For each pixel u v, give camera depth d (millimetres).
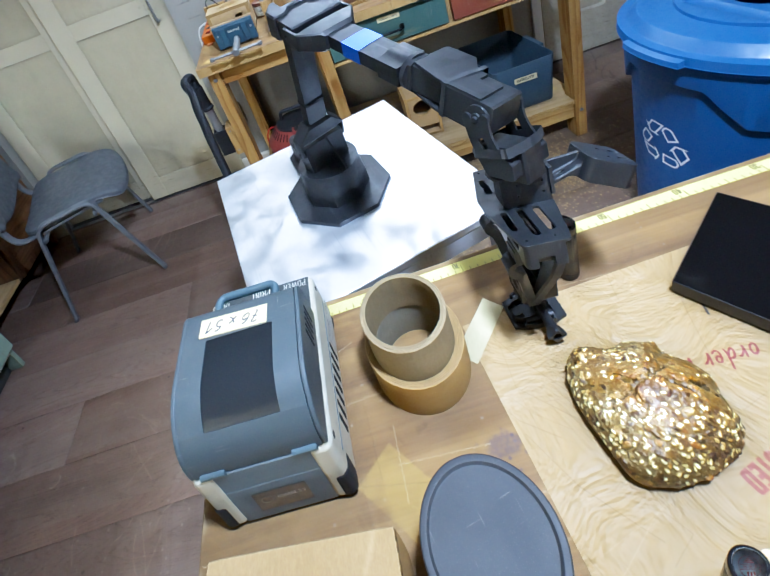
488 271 552
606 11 2330
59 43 2094
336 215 850
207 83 2245
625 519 341
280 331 405
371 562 324
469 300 528
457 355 434
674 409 355
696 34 1025
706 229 491
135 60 2179
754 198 523
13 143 2323
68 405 1575
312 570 330
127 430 1425
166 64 2206
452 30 2274
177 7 2068
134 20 2096
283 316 418
